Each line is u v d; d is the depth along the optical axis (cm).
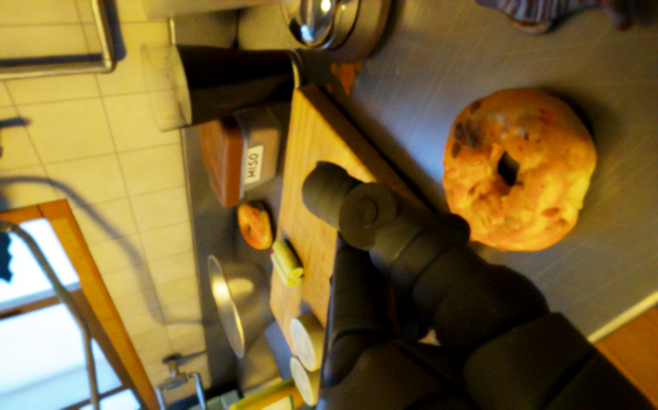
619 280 18.1
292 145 41.8
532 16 18.1
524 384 5.8
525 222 18.9
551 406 5.5
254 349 122.0
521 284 7.0
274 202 60.0
